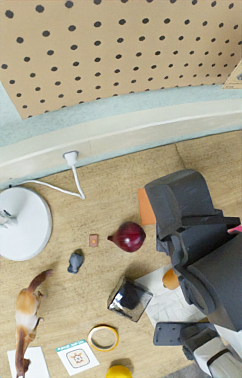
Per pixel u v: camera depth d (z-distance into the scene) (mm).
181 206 179
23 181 524
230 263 141
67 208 528
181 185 181
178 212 184
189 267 164
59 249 498
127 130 385
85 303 469
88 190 547
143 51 212
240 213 585
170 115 404
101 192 550
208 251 188
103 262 504
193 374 1136
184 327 462
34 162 375
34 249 467
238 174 620
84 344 435
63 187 541
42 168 414
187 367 1149
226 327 130
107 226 529
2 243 456
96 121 379
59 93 238
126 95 336
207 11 165
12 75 177
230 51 236
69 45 172
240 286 130
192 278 156
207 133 635
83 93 256
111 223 532
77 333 443
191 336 412
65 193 537
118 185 561
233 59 256
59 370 405
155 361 442
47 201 525
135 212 548
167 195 194
